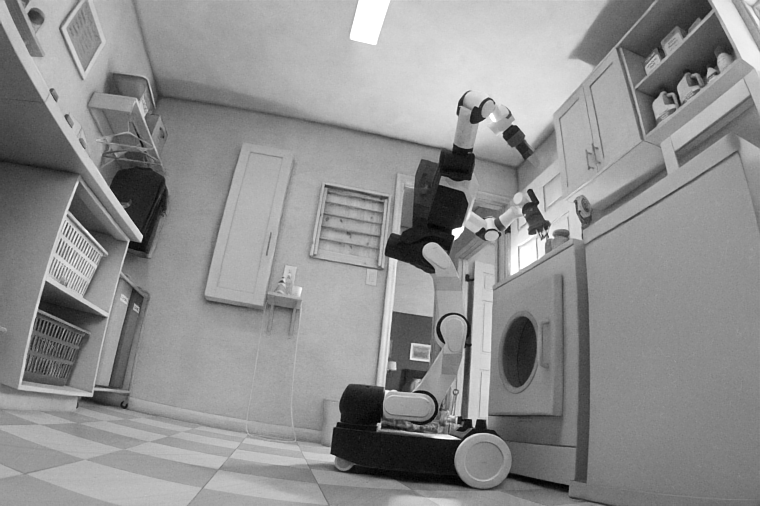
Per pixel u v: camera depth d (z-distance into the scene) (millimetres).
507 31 2465
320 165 3430
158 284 2832
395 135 3637
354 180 3450
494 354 1920
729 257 855
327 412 2609
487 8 2326
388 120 3456
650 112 1933
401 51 2743
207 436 2006
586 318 1453
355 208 3360
